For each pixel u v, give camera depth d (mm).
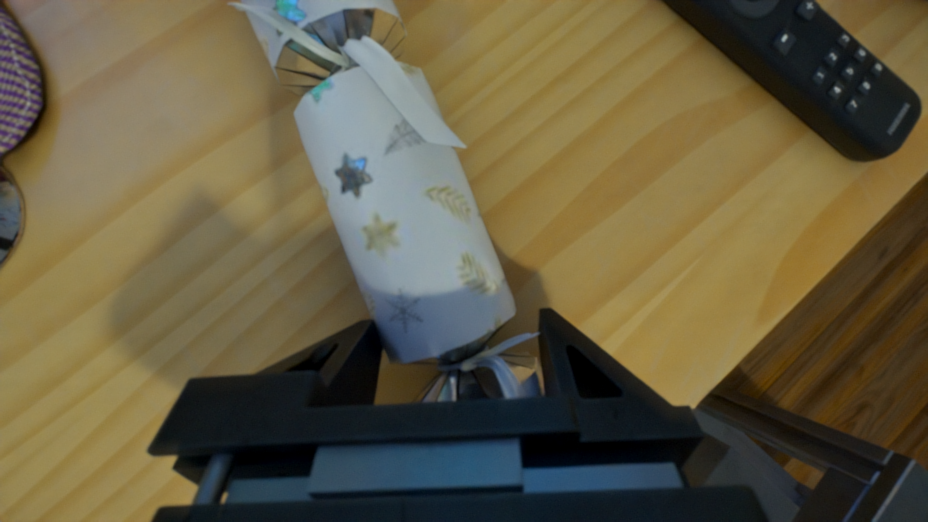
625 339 181
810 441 418
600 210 182
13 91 149
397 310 122
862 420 861
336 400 95
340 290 168
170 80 164
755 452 680
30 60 154
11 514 150
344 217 126
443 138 116
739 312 188
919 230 900
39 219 156
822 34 182
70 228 157
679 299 185
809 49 181
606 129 185
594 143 184
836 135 189
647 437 92
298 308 165
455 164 133
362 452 74
